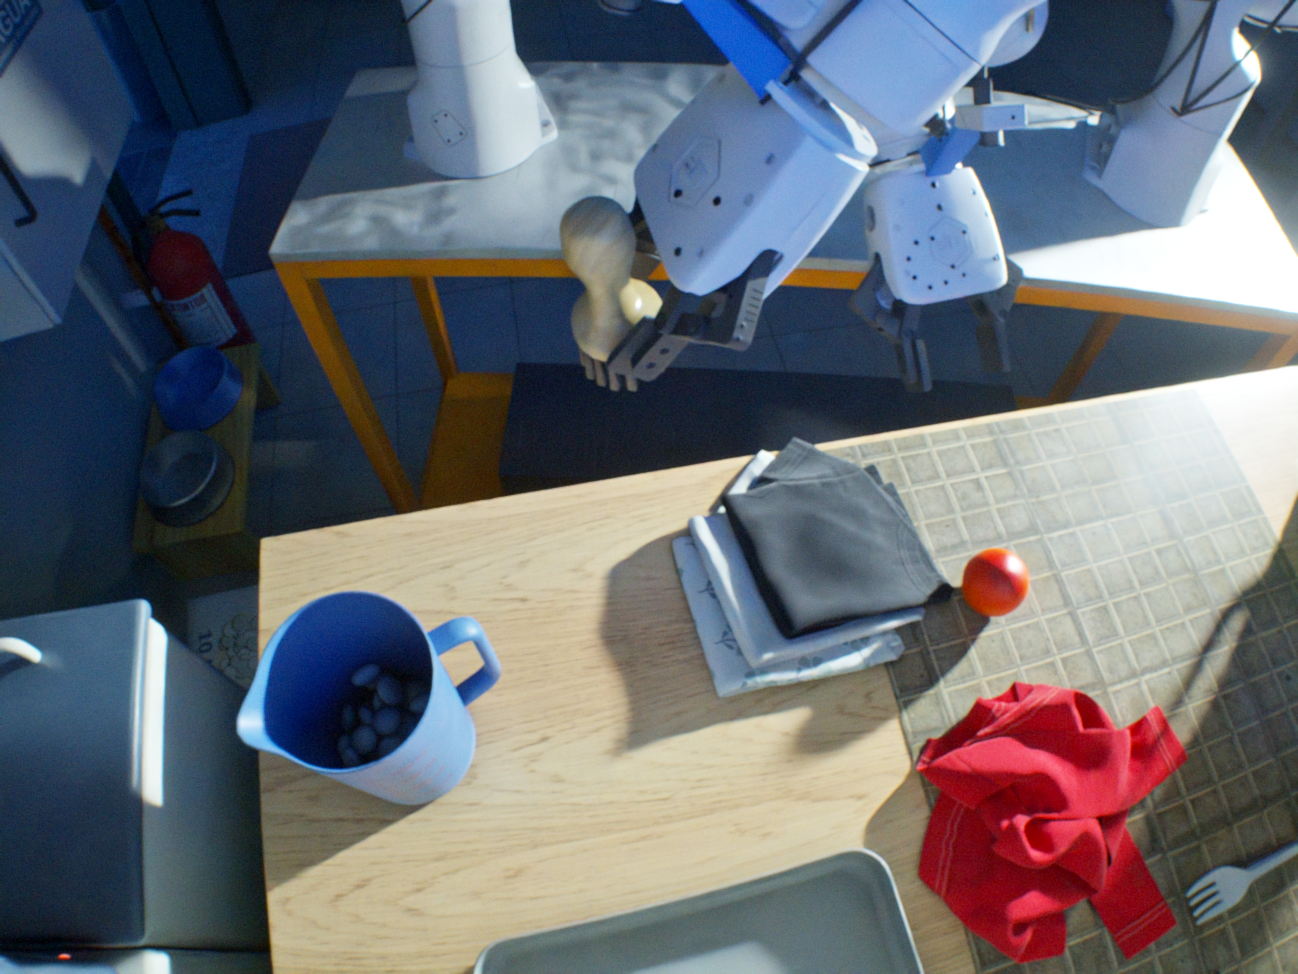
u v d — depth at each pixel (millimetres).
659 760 602
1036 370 1924
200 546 1510
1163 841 558
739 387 1479
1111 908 532
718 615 649
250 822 750
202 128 2455
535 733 612
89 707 585
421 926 535
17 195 863
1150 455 746
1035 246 864
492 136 875
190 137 2431
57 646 610
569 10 2788
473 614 661
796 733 613
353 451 1784
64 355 1314
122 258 1456
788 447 744
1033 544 695
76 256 1063
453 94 822
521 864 561
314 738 524
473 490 1482
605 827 576
